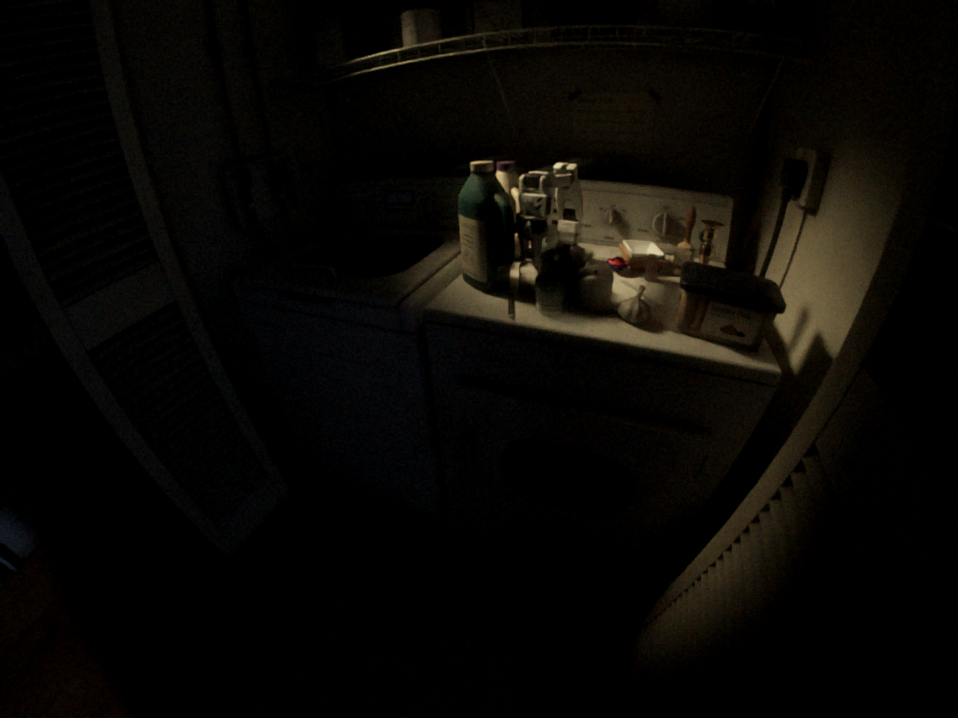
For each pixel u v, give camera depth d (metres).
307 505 1.356
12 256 0.469
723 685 0.329
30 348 1.027
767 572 0.353
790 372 0.604
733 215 0.961
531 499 0.896
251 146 1.083
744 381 0.517
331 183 1.479
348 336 0.898
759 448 0.676
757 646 0.302
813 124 0.527
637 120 0.952
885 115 0.305
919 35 0.194
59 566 0.994
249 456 1.181
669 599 0.635
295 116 1.212
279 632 0.928
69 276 0.603
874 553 0.184
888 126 0.303
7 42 0.342
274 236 1.273
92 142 0.566
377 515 1.313
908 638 0.115
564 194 0.789
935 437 0.156
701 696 0.360
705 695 0.346
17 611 0.776
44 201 0.510
